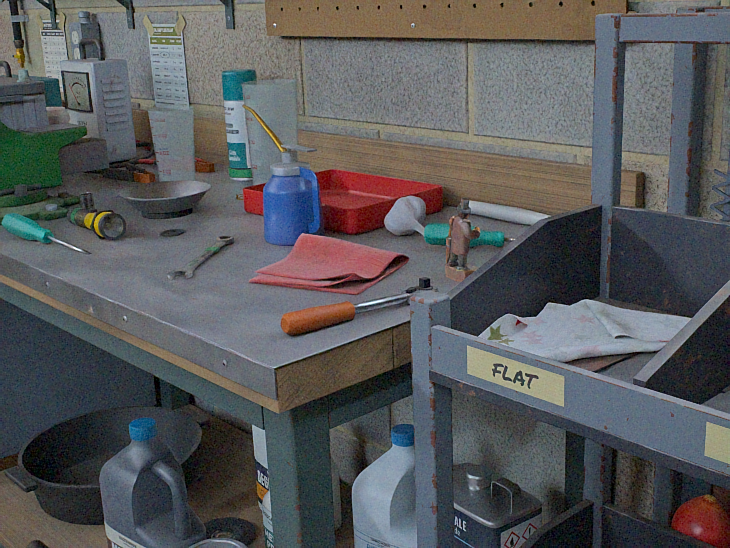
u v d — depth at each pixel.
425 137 1.579
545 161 1.384
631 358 0.953
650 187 1.287
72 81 2.039
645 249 1.079
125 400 2.270
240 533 1.745
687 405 0.739
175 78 2.092
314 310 1.002
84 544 1.748
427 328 0.936
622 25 1.041
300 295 1.127
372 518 1.563
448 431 0.979
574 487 1.408
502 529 1.332
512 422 1.573
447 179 1.531
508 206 1.422
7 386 2.068
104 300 1.157
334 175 1.675
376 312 1.057
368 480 1.572
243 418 1.041
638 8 1.241
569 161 1.375
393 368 1.059
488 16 1.389
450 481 0.996
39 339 2.097
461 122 1.511
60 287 1.246
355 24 1.599
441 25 1.459
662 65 1.234
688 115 1.184
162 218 1.537
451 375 0.925
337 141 1.710
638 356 0.957
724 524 1.134
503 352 0.868
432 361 0.941
